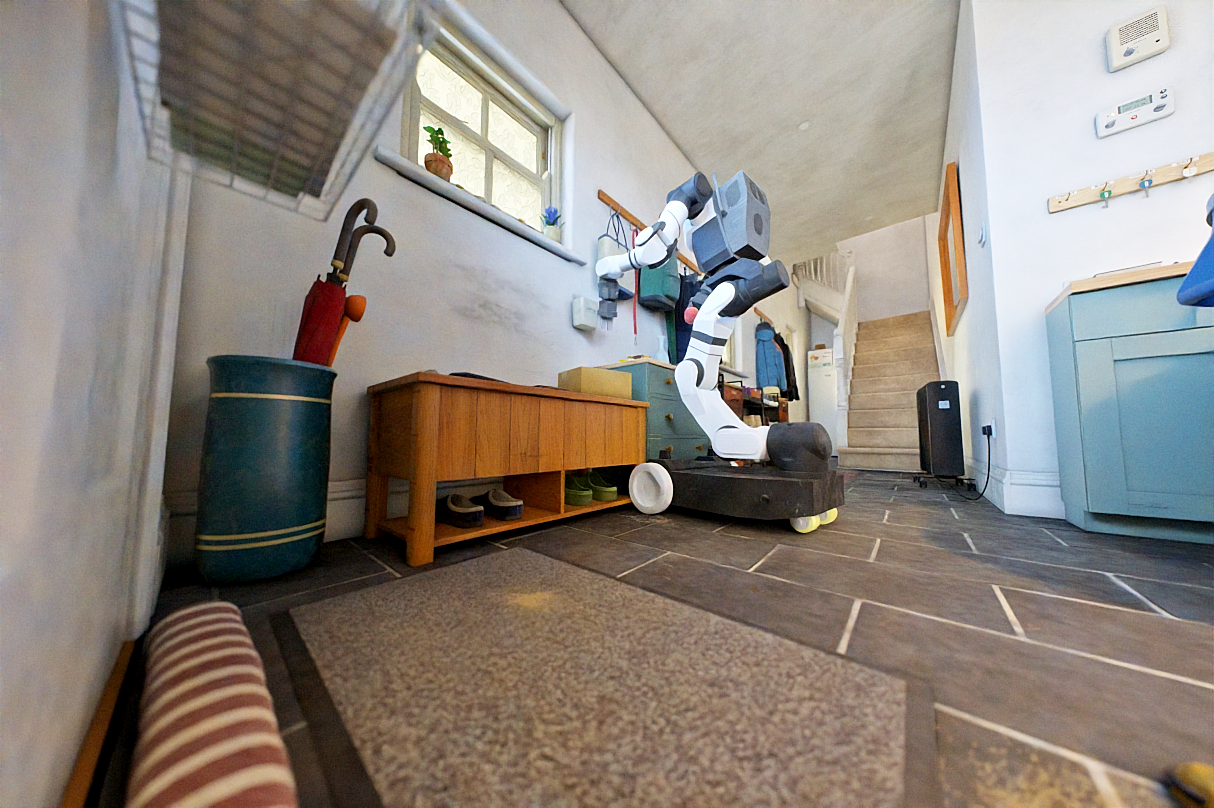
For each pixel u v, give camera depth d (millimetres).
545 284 1677
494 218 1462
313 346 820
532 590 677
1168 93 1217
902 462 3213
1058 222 1376
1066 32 1390
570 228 1835
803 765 316
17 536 188
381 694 402
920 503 1630
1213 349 987
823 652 488
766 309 4329
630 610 599
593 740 342
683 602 635
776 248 4221
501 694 402
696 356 1513
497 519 1086
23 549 186
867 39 2006
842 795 290
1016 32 1480
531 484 1283
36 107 192
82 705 317
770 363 3865
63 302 206
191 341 840
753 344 3906
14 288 186
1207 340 994
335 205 445
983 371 1791
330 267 1050
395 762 318
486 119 1661
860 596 668
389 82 291
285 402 763
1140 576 769
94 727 358
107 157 258
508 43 1576
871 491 1988
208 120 332
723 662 461
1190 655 490
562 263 1767
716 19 1913
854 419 3828
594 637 519
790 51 2070
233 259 898
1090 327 1127
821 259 6183
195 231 852
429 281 1267
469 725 359
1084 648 506
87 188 225
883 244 5619
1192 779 288
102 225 260
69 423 229
